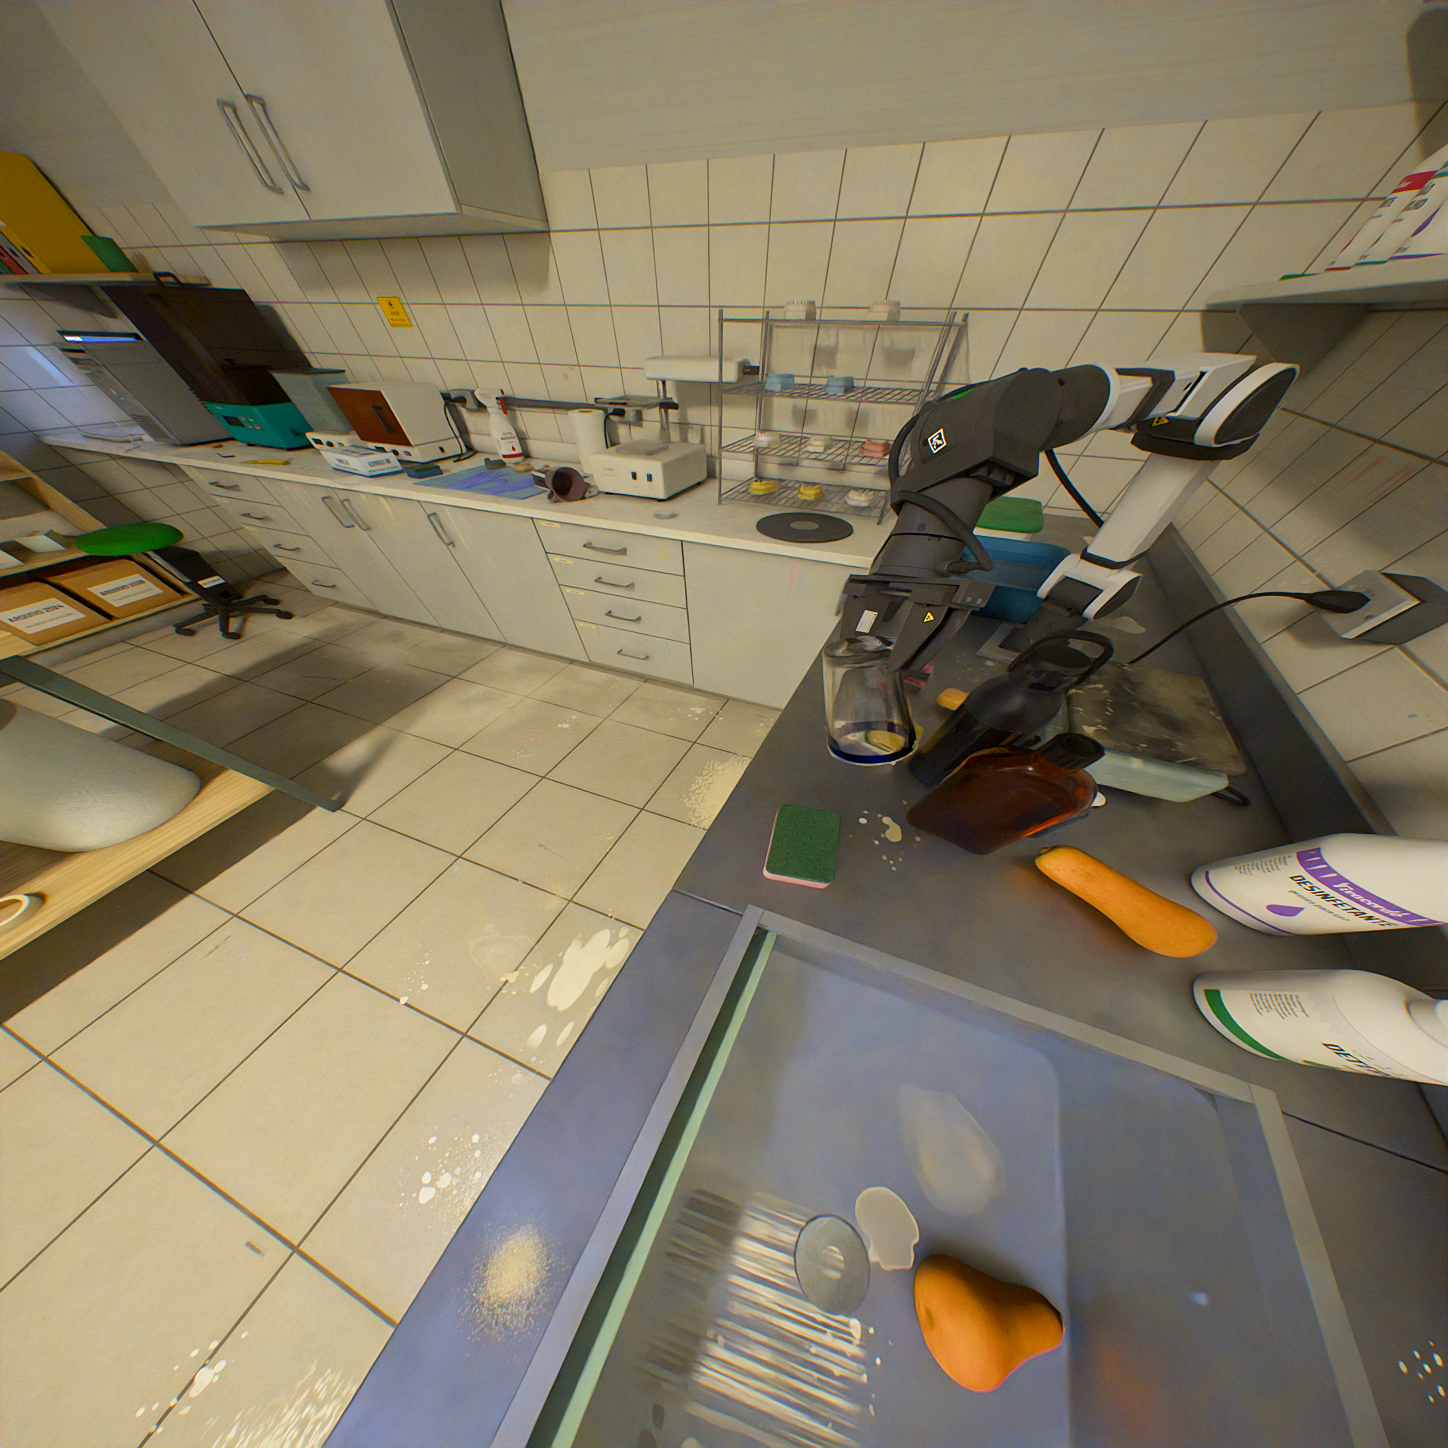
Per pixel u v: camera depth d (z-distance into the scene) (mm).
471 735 1652
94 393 1890
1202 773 437
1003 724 378
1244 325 850
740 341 1142
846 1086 461
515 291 1221
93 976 1043
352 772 1513
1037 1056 482
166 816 1110
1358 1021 259
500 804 1422
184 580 1991
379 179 905
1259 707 561
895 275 951
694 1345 344
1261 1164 285
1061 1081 461
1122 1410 297
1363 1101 304
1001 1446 314
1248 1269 271
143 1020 980
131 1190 791
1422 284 380
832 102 803
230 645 2077
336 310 1441
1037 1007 343
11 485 1800
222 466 1537
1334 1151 286
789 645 1346
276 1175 806
